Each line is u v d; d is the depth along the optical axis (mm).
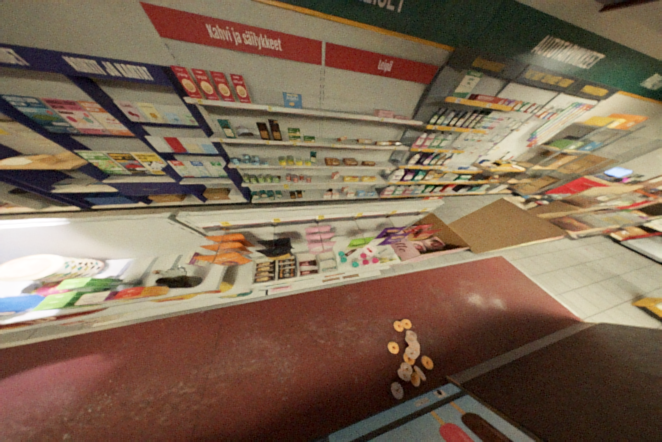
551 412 690
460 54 1195
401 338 1194
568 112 1875
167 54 982
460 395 860
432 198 1124
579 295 1669
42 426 756
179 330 1086
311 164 1795
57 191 1475
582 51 1356
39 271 450
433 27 1064
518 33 1170
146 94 1131
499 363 1093
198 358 992
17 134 1218
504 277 1742
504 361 1104
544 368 947
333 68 1168
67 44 886
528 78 1451
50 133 1185
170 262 690
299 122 1497
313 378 980
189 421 812
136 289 510
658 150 2309
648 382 744
